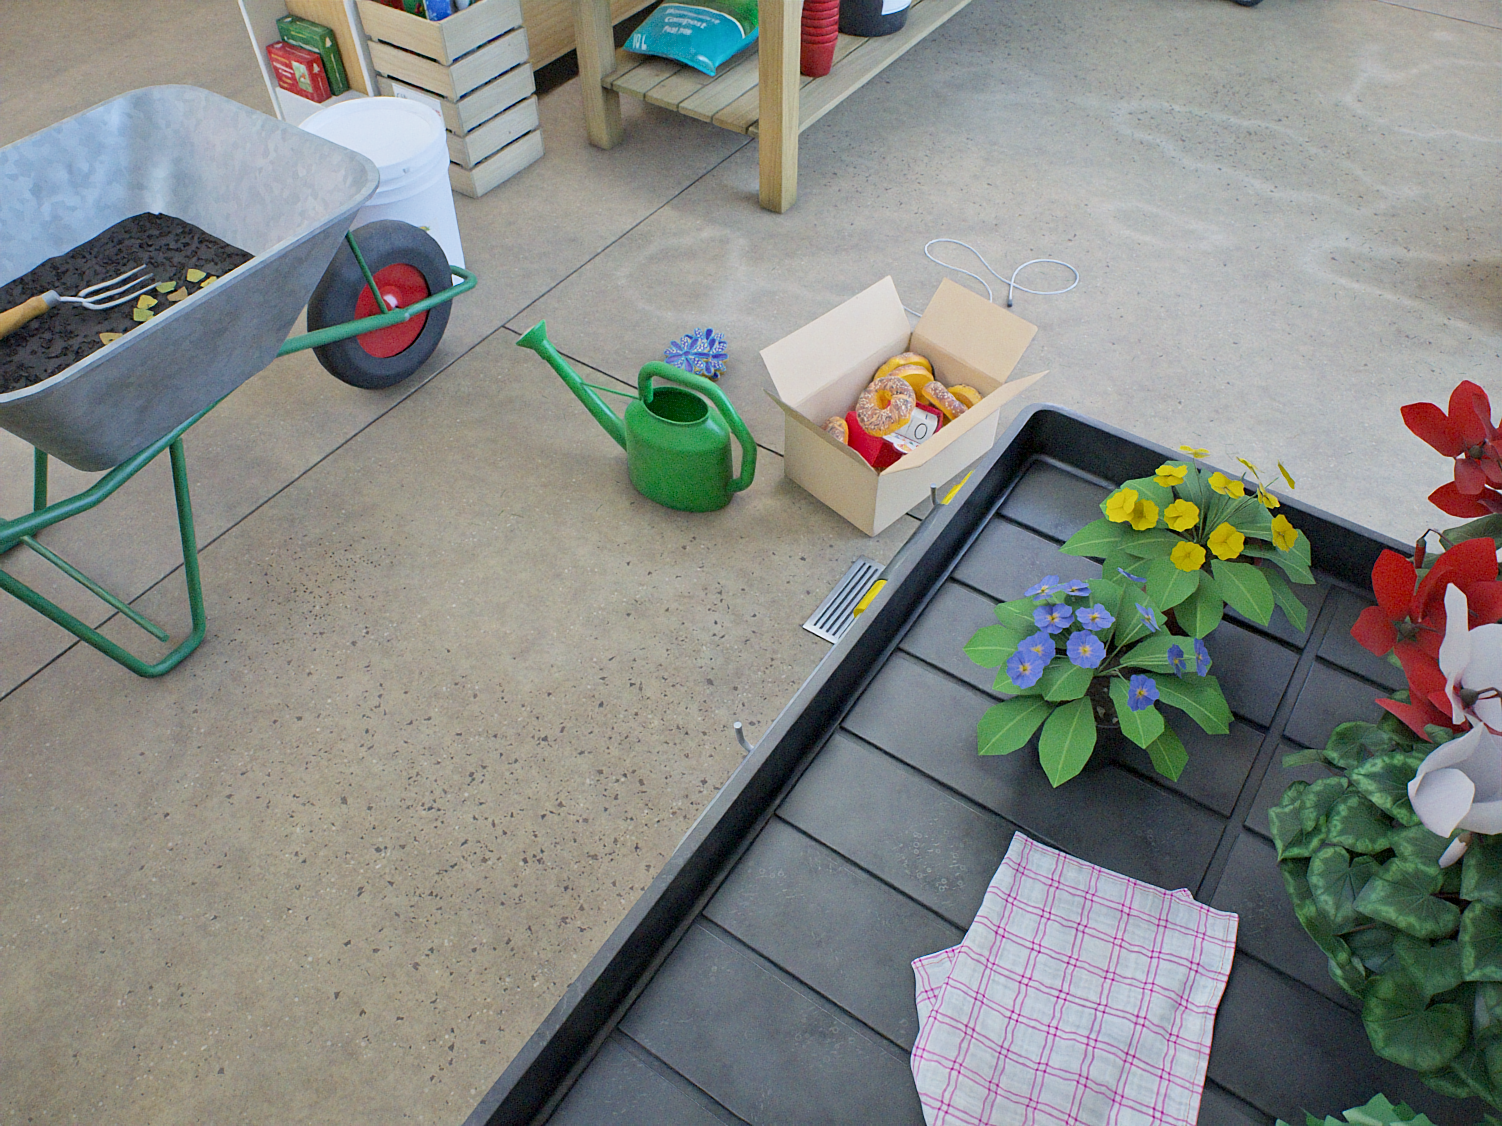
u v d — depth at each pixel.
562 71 3.328
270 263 1.665
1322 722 0.961
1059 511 1.126
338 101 3.003
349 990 1.540
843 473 2.046
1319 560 1.070
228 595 2.004
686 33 2.845
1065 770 0.831
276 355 1.881
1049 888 0.860
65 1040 1.497
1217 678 0.991
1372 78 3.289
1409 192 2.878
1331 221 2.791
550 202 2.855
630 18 3.566
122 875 1.652
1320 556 1.067
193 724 1.825
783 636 1.941
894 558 1.179
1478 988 0.658
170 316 1.546
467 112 2.718
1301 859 0.734
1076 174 2.940
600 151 3.022
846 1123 0.753
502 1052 1.486
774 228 2.775
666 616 1.970
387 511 2.140
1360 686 0.985
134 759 1.782
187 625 1.959
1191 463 1.021
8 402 1.428
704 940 0.836
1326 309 2.553
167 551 2.073
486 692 1.865
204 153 1.965
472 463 2.226
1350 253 2.699
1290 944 0.833
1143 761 0.936
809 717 0.922
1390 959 0.680
